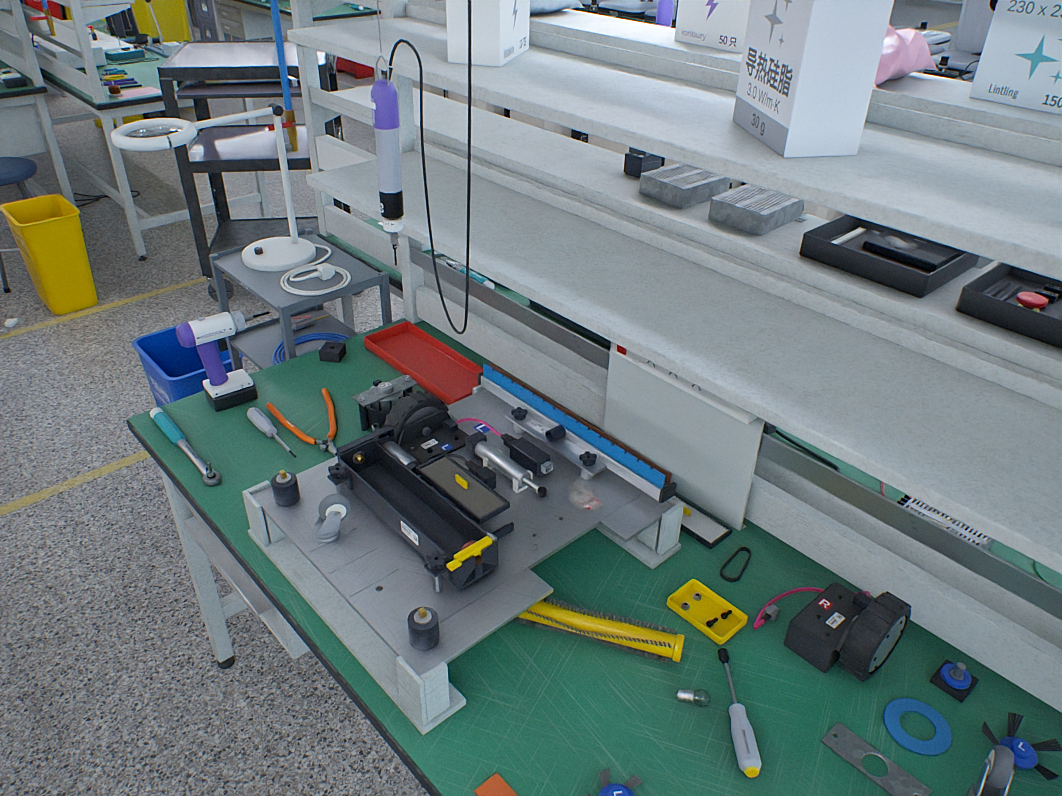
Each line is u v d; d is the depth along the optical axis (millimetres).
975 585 1265
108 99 3842
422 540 1228
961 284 1309
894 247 1386
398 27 1593
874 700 1168
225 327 1670
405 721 1127
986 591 1254
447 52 1397
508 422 1565
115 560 2447
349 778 1881
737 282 1302
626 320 1188
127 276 4082
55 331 3604
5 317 3704
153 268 4166
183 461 1600
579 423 1444
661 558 1383
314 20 5908
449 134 1970
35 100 4139
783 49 907
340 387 1832
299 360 1927
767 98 953
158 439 1659
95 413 3084
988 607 1262
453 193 1625
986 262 3315
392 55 1082
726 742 1109
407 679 1086
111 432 2985
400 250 2002
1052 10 1075
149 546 2499
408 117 1814
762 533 1456
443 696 1112
